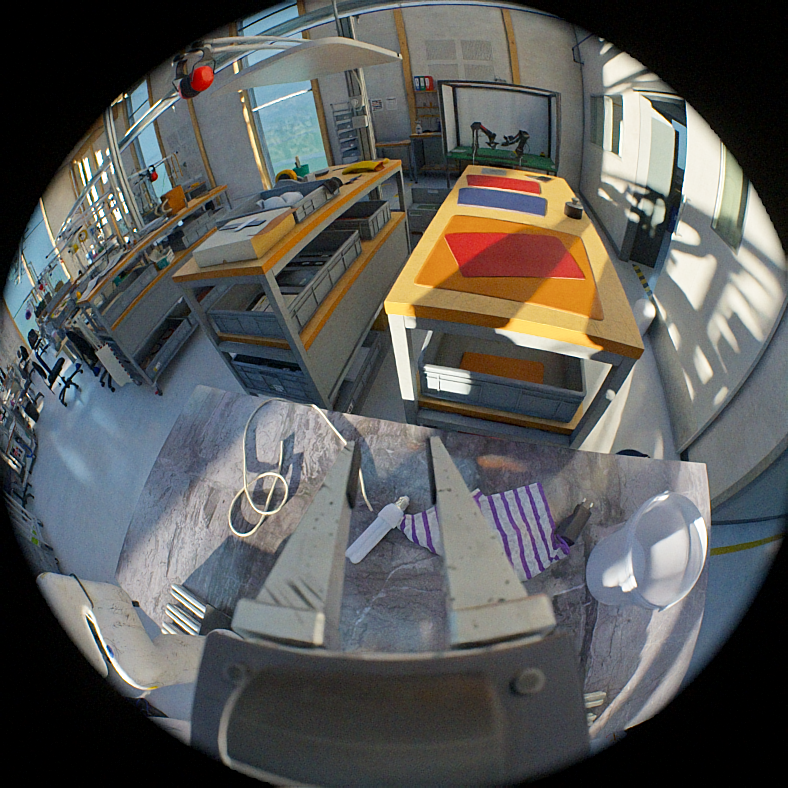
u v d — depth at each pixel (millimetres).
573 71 2001
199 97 3273
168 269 1823
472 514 97
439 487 111
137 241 1653
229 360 1183
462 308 501
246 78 515
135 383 2115
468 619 61
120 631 161
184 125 3954
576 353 483
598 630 369
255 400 794
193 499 628
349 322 1285
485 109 2754
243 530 579
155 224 1694
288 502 615
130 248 1559
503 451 636
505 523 535
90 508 1417
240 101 3618
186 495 635
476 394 746
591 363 1761
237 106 3730
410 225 2053
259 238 703
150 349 2177
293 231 814
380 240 1383
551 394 649
